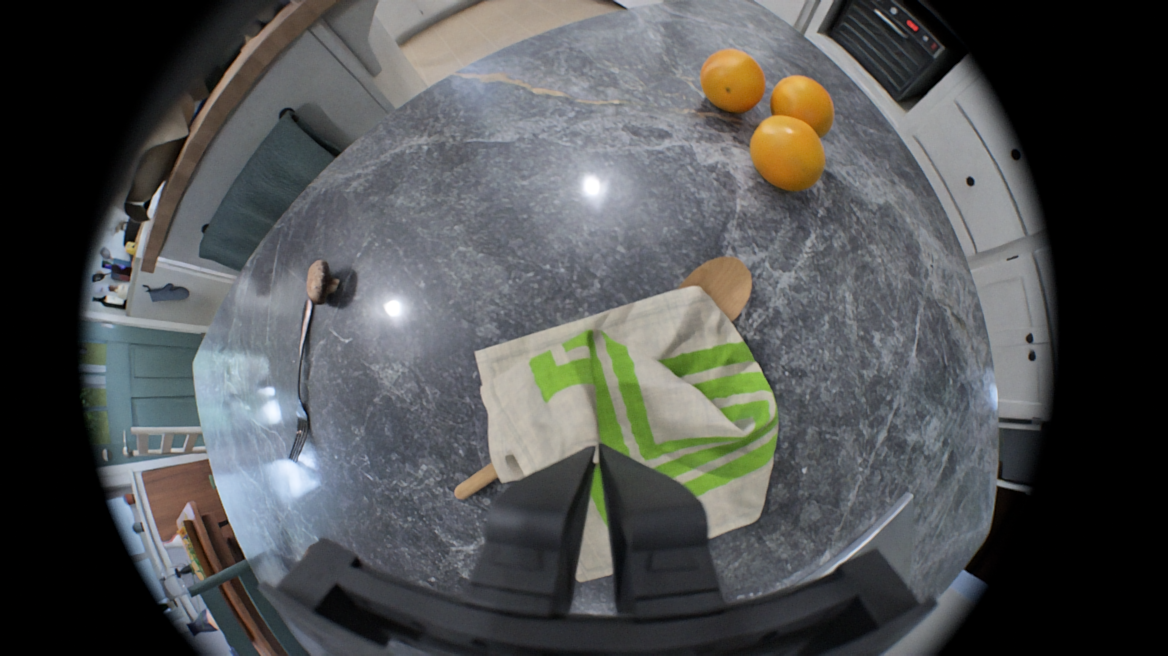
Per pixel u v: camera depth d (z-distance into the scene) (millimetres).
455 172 248
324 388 251
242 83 147
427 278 240
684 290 194
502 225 234
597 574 196
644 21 240
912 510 136
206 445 316
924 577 115
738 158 210
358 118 358
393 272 247
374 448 236
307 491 248
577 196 227
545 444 155
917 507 143
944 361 155
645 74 231
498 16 1200
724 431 164
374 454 235
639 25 240
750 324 199
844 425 177
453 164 249
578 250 223
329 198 278
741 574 178
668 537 54
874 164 185
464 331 231
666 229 215
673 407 179
